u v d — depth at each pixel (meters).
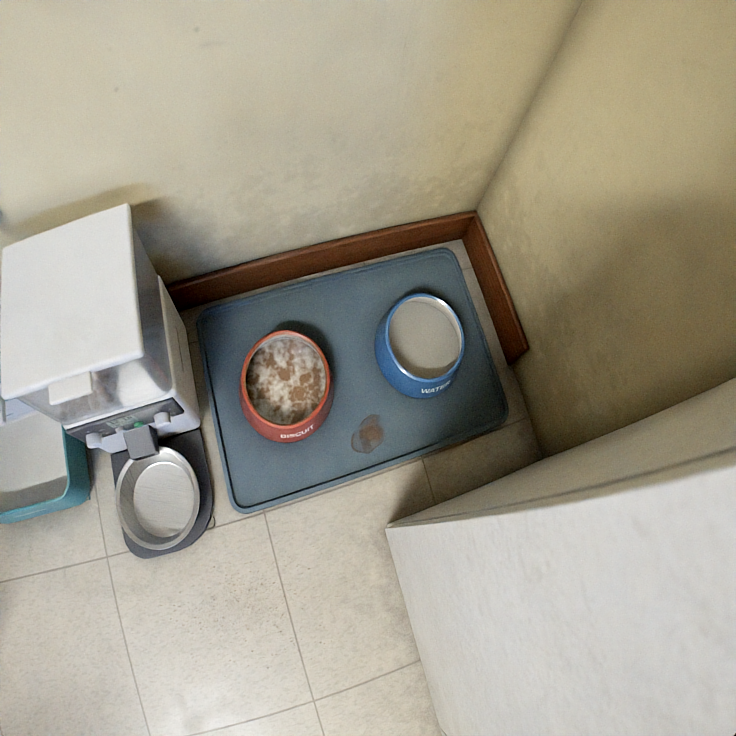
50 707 0.615
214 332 0.852
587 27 0.497
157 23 0.374
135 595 0.701
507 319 0.874
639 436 0.352
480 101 0.628
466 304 0.936
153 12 0.362
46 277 0.477
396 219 0.857
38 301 0.467
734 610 0.119
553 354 0.767
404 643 0.737
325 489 0.799
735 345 0.408
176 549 0.721
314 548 0.767
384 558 0.777
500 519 0.297
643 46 0.426
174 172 0.563
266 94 0.507
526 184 0.731
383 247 0.910
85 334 0.464
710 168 0.391
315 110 0.557
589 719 0.216
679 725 0.146
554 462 0.573
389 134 0.641
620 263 0.565
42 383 0.443
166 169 0.552
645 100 0.449
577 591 0.217
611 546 0.185
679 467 0.156
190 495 0.747
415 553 0.549
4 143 0.404
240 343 0.852
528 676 0.291
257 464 0.793
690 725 0.140
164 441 0.770
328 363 0.862
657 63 0.416
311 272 0.905
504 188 0.798
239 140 0.558
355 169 0.690
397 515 0.801
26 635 0.644
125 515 0.693
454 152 0.724
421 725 0.695
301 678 0.699
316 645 0.719
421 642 0.625
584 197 0.603
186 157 0.548
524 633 0.288
